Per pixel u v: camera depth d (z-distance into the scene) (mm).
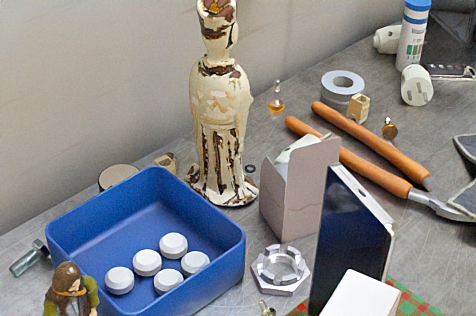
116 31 620
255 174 689
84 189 691
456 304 561
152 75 683
